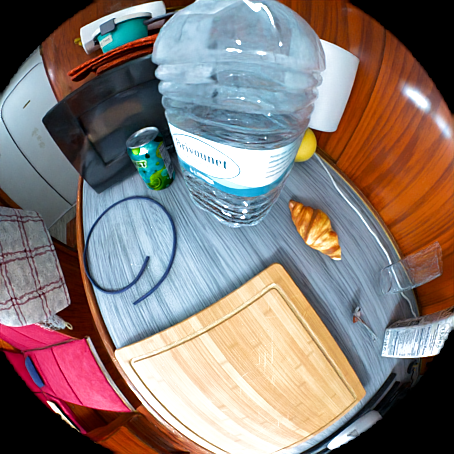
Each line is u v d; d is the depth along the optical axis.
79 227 0.265
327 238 0.215
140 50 0.146
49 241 0.103
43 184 0.935
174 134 0.155
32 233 0.079
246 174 0.146
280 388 0.124
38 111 0.415
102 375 0.384
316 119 0.192
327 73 0.116
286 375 0.134
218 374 0.143
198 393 0.126
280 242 0.249
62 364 0.317
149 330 0.189
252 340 0.166
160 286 0.222
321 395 0.101
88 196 0.312
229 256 0.242
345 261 0.226
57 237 1.238
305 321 0.172
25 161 0.586
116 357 0.144
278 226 0.262
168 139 0.299
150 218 0.276
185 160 0.182
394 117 0.113
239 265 0.235
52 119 0.108
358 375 0.110
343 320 0.179
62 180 1.131
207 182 0.187
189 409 0.108
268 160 0.131
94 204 0.299
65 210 1.383
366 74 0.108
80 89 0.110
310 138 0.263
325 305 0.196
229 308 0.187
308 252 0.239
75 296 0.588
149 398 0.113
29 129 0.442
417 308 0.128
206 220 0.271
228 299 0.193
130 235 0.261
